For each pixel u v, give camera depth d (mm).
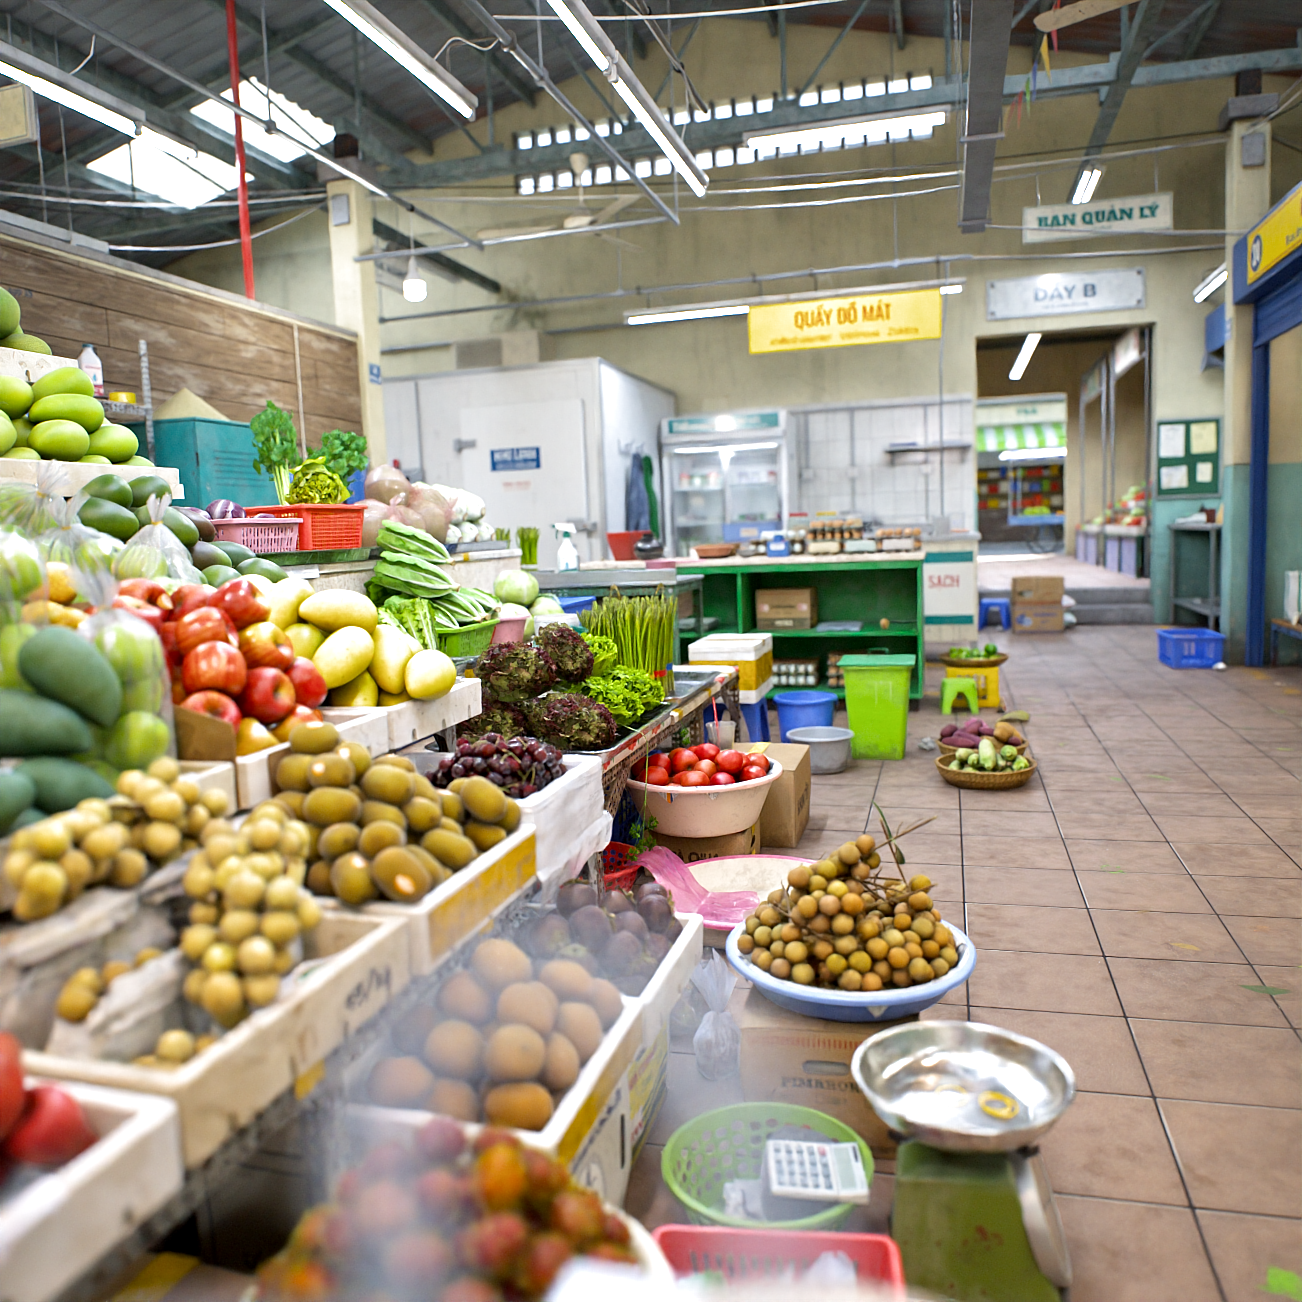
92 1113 825
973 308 9122
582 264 10049
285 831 1146
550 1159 892
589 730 2471
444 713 1891
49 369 2253
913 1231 1268
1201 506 8819
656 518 8650
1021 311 8996
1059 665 6774
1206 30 7829
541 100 9950
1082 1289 1302
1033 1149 1218
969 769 3817
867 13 8717
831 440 9607
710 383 9855
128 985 923
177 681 1466
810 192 9376
